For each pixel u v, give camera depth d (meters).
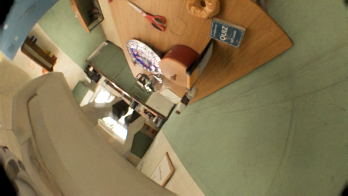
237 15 0.197
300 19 0.132
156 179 0.510
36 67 0.767
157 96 2.399
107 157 0.053
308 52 0.110
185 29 0.328
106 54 2.371
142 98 2.331
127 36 0.539
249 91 0.298
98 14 1.451
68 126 0.050
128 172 0.053
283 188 0.063
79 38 1.596
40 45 0.679
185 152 0.467
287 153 0.095
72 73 1.929
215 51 0.346
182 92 0.852
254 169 0.135
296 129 0.101
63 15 0.840
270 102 0.192
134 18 0.380
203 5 0.221
